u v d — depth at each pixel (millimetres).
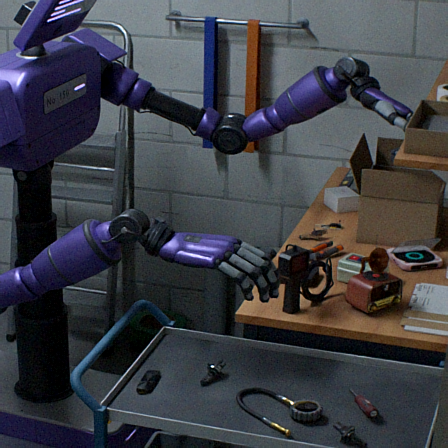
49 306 3629
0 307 2970
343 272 3199
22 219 3527
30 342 3678
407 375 2723
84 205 4697
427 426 2502
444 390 1544
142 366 2804
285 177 4308
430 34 3857
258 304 3098
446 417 1560
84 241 2793
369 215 3437
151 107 3635
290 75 4122
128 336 4770
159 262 4682
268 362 2806
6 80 3117
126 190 4593
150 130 4436
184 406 2620
